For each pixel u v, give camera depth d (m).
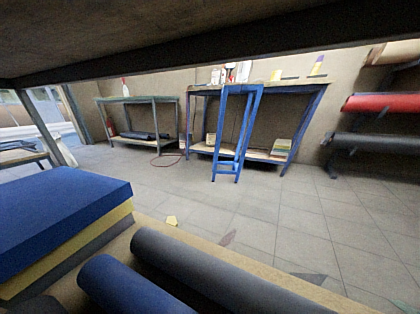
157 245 0.516
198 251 0.497
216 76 1.842
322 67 1.484
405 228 1.002
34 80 0.612
